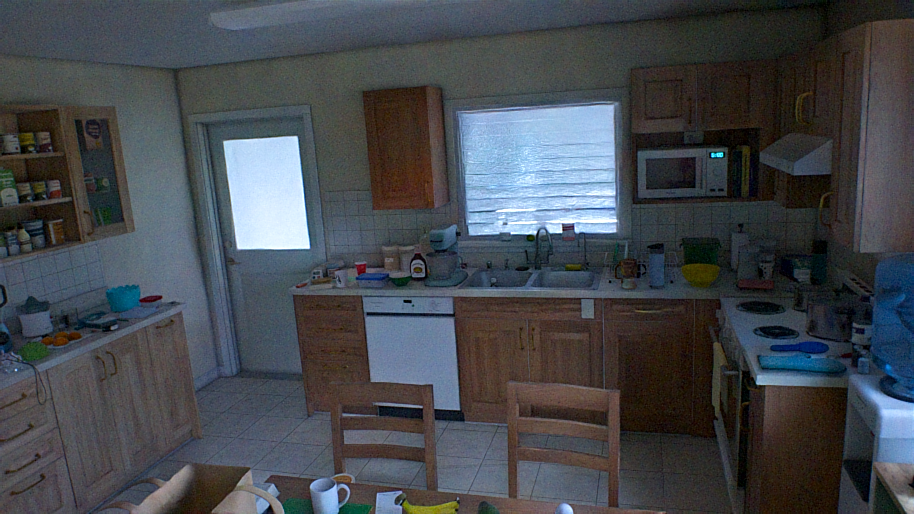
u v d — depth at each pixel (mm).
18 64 3487
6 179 3131
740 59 3723
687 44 3781
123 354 3493
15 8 2385
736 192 3571
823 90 2510
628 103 3927
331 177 4568
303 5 2570
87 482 3247
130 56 3910
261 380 5058
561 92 4017
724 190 3540
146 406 3660
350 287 4067
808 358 2384
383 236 4553
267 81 4537
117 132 3774
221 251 5026
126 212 3843
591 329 3700
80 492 3197
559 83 4022
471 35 4053
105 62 4082
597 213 4151
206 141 4851
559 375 3813
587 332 3711
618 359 3705
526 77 4066
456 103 4205
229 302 5121
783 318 2967
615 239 4115
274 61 4490
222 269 5050
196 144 4783
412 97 3953
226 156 4885
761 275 3570
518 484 2378
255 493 1523
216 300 5040
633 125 3594
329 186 4588
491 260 4369
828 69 2443
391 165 4086
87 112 3561
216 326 5113
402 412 4235
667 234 4041
